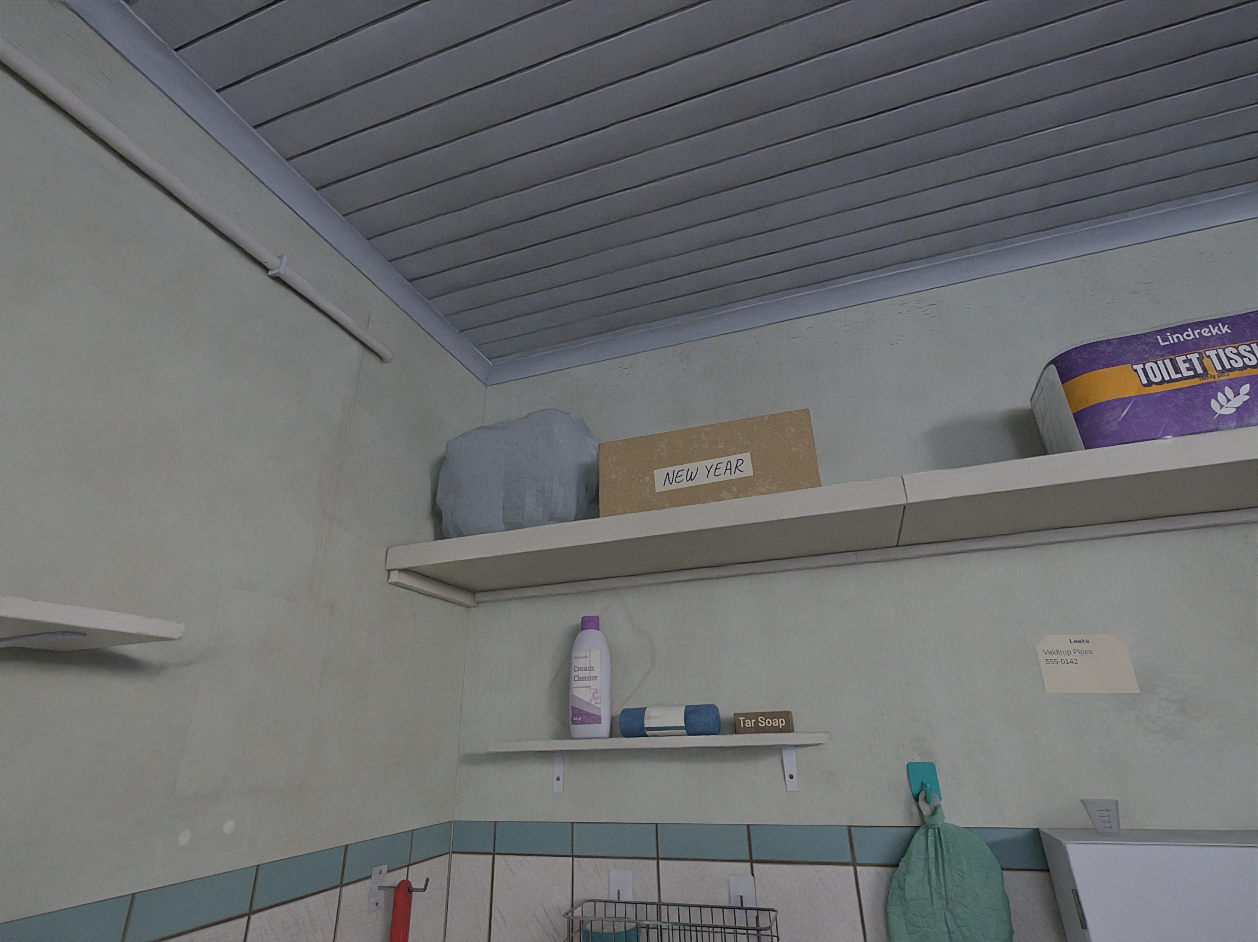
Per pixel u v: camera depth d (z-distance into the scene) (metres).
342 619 0.993
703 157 0.999
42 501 0.638
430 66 0.852
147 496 0.737
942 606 1.039
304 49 0.826
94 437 0.693
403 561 1.092
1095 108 0.939
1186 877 0.728
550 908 1.062
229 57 0.833
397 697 1.085
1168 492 0.863
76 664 0.643
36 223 0.672
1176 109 0.944
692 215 1.110
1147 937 0.720
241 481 0.860
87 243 0.718
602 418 1.407
